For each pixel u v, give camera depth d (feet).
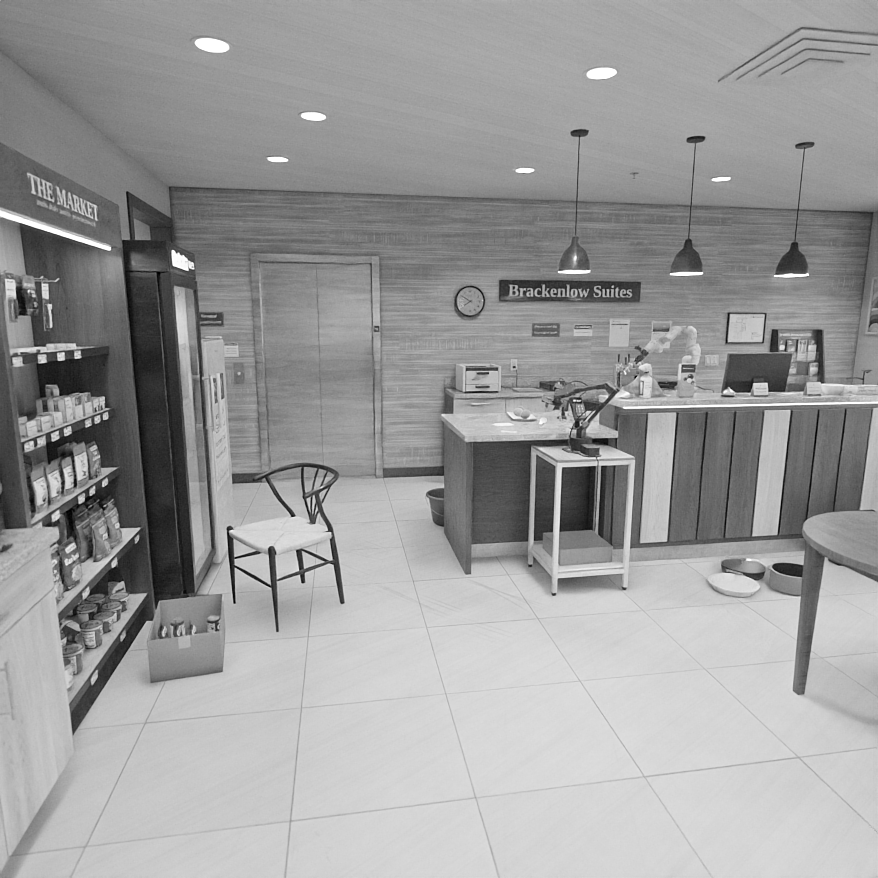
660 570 13.170
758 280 21.932
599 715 8.289
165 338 10.319
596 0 7.714
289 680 9.082
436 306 20.234
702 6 7.853
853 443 13.896
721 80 10.143
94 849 6.161
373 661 9.599
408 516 16.801
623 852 6.142
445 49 9.105
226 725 8.067
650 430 13.017
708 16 8.108
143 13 8.067
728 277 21.725
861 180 17.333
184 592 11.182
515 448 13.481
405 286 19.954
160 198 17.408
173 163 15.669
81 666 8.298
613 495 13.177
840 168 16.004
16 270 9.296
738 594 11.854
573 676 9.202
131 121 12.403
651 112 11.798
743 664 9.540
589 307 21.092
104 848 6.173
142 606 10.420
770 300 22.148
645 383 12.961
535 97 11.030
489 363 20.873
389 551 14.225
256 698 8.644
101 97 11.083
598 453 11.686
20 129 9.717
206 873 5.896
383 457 20.862
